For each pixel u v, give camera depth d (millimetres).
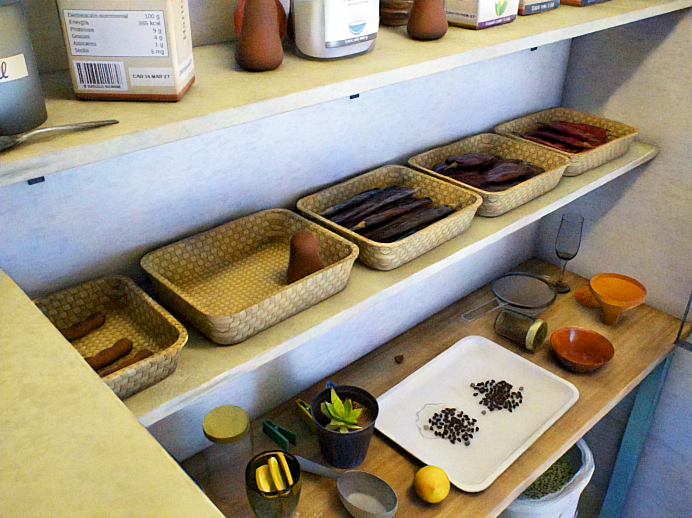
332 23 796
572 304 1623
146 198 933
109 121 614
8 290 353
